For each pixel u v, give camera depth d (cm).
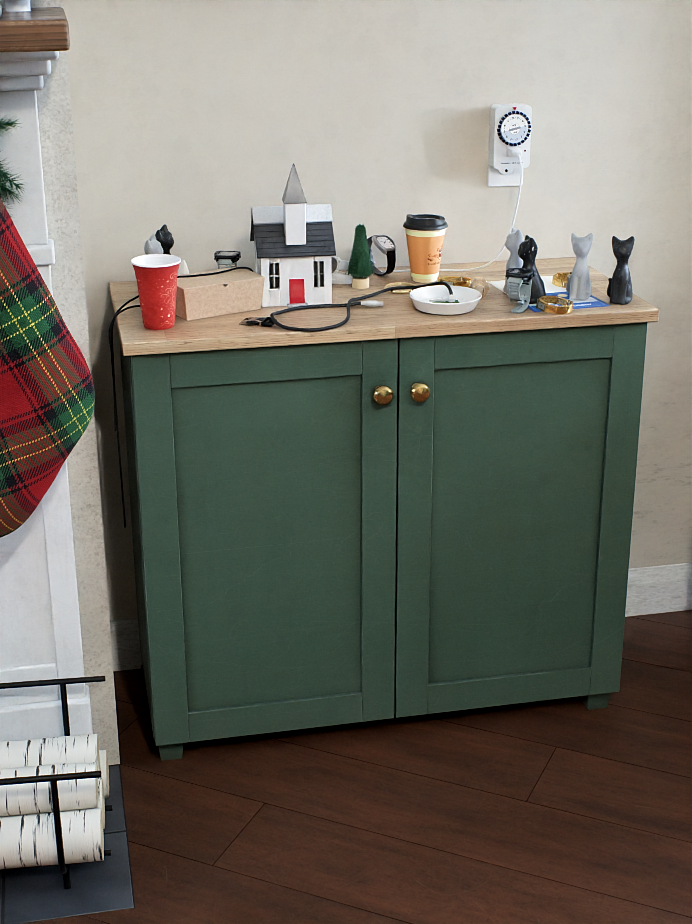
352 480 238.4
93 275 254.9
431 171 261.0
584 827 234.1
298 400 231.2
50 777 206.0
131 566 277.0
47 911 215.0
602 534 251.5
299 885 220.5
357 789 244.5
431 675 255.7
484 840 230.9
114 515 272.5
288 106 251.3
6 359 188.9
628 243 236.5
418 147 258.9
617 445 245.7
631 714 266.9
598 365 240.3
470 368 235.5
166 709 245.9
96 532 235.3
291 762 252.3
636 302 240.5
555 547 251.4
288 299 239.2
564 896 217.7
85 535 235.1
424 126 257.7
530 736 259.9
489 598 252.4
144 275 222.0
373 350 229.9
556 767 250.5
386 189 260.5
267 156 253.7
